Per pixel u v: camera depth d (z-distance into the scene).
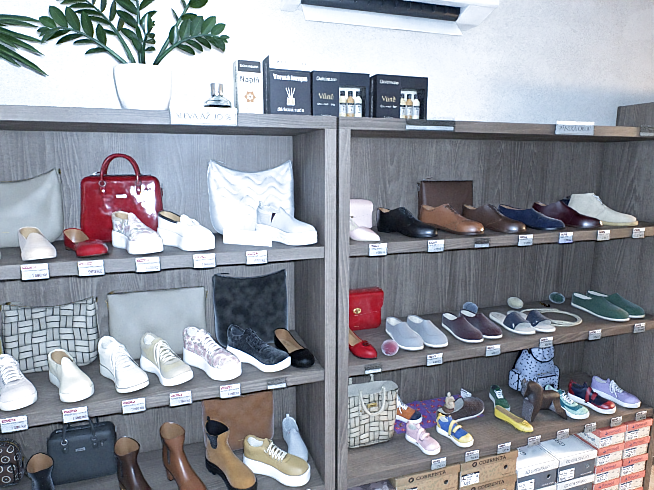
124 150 1.688
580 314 2.229
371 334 1.966
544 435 2.033
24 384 1.396
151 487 1.691
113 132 1.664
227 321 1.792
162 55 1.381
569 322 2.070
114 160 1.683
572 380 2.330
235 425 1.882
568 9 2.237
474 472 1.938
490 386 2.442
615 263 2.396
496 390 2.283
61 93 1.620
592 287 2.538
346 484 1.735
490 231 1.893
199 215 1.812
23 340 1.574
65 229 1.506
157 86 1.381
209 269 1.861
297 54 1.859
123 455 1.619
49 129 1.519
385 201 2.062
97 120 1.266
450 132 1.655
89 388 1.419
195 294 1.768
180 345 1.743
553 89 2.288
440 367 2.315
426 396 2.317
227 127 1.432
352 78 1.686
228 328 1.710
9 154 1.575
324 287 1.575
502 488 2.007
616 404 2.277
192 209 1.800
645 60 2.446
